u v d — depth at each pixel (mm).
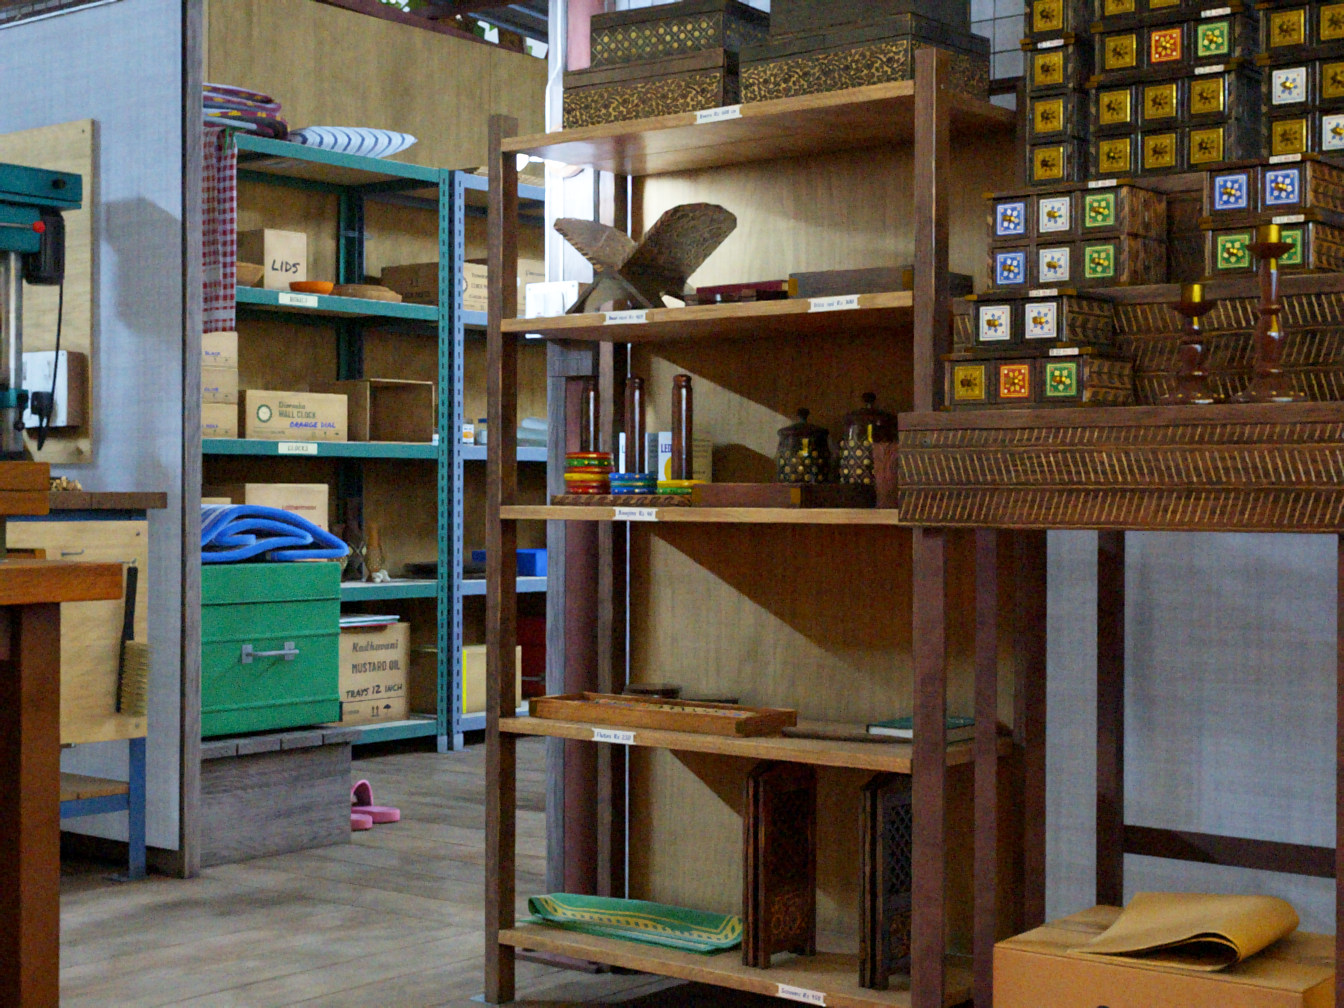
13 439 4177
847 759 2766
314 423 5924
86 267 4376
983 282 2994
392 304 6119
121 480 4329
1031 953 2426
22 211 4159
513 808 3200
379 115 6697
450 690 6333
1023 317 2401
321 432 5945
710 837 3309
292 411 5859
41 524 3965
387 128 6725
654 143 3088
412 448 6187
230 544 4492
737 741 2885
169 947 3577
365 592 6039
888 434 3020
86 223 4376
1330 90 2436
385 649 6207
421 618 6857
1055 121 2665
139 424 4291
